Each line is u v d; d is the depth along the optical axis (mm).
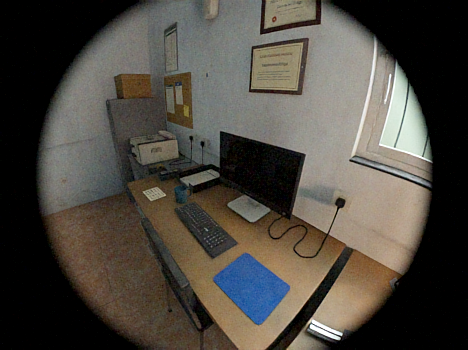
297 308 530
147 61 2088
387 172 590
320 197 852
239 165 977
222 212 991
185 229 855
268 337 449
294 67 759
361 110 621
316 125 777
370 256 718
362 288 579
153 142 1633
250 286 600
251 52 909
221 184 1293
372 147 682
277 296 566
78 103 1752
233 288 591
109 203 2212
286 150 734
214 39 1115
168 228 854
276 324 484
